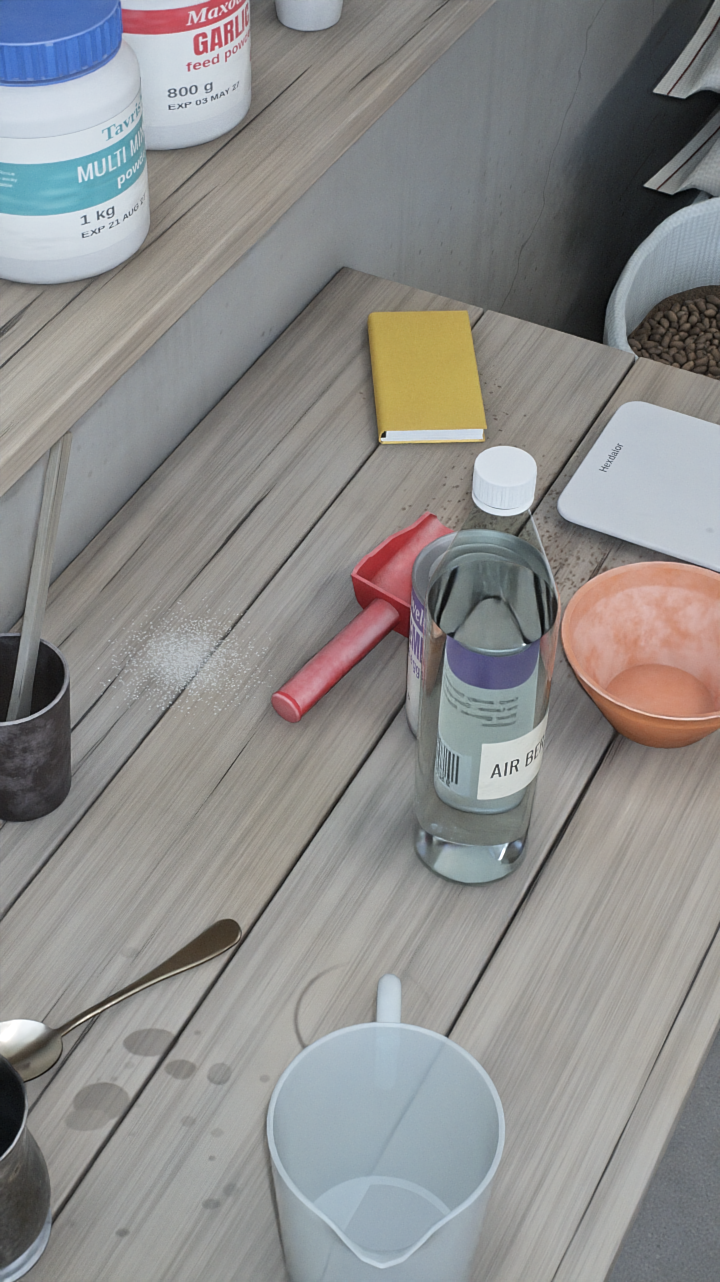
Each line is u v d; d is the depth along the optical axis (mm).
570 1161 1101
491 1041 1159
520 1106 1127
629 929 1221
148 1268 1050
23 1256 1046
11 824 1276
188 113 1097
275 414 1598
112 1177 1090
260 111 1152
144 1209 1076
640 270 1940
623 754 1328
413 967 1198
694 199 2451
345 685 1372
